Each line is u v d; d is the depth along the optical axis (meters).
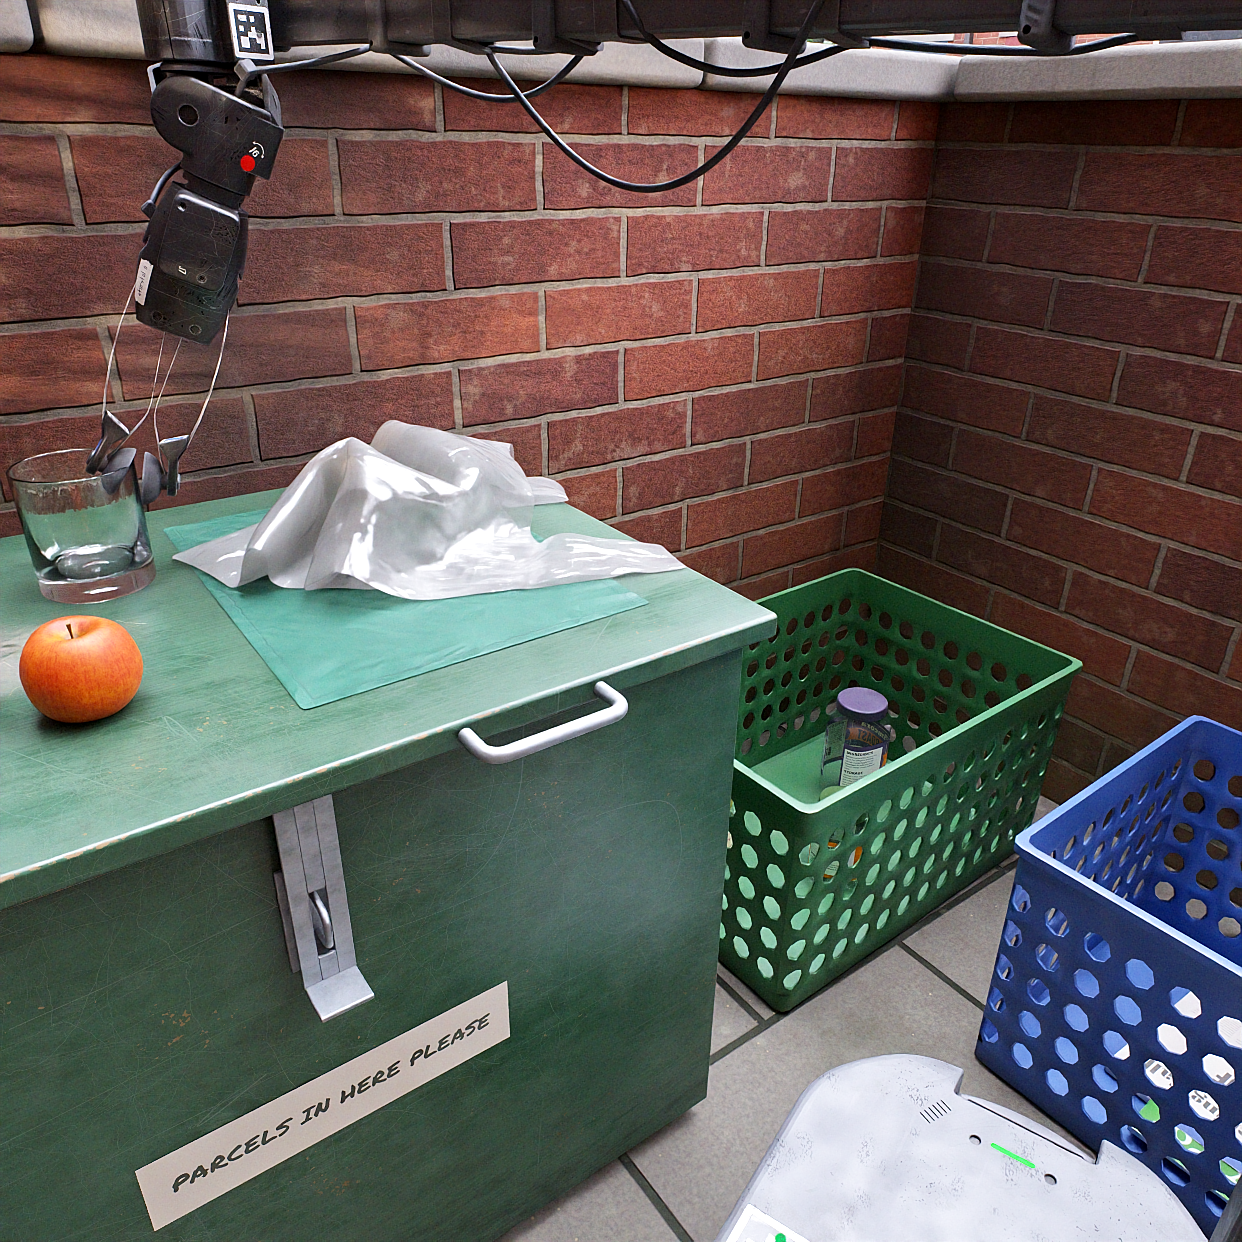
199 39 0.615
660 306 1.194
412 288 1.002
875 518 1.612
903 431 1.538
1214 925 1.192
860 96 1.235
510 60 0.949
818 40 1.628
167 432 0.914
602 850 0.741
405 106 0.931
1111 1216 0.750
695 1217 0.904
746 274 1.256
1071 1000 0.937
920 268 1.438
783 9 0.472
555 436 1.175
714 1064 1.054
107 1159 0.578
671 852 0.794
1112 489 1.285
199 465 0.942
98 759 0.546
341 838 0.592
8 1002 0.505
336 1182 0.704
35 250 0.802
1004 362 1.366
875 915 1.161
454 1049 0.725
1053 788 1.478
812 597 1.479
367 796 0.591
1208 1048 0.835
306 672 0.636
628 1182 0.933
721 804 0.810
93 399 0.867
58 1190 0.566
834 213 1.306
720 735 0.774
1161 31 0.413
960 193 1.355
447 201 0.989
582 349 1.151
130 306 0.857
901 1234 0.735
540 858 0.703
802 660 1.521
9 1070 0.519
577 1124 0.861
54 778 0.529
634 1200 0.918
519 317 1.086
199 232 0.636
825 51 0.505
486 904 0.688
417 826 0.624
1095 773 1.413
